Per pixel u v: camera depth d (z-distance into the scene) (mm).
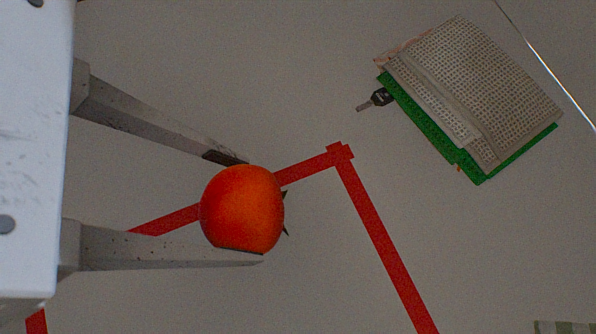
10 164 132
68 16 175
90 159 541
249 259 235
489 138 522
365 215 507
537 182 520
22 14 158
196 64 597
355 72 588
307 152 541
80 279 481
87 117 206
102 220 508
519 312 461
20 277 120
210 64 597
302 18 627
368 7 634
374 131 551
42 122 146
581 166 528
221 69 593
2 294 116
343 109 565
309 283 476
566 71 559
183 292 474
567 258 483
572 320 457
